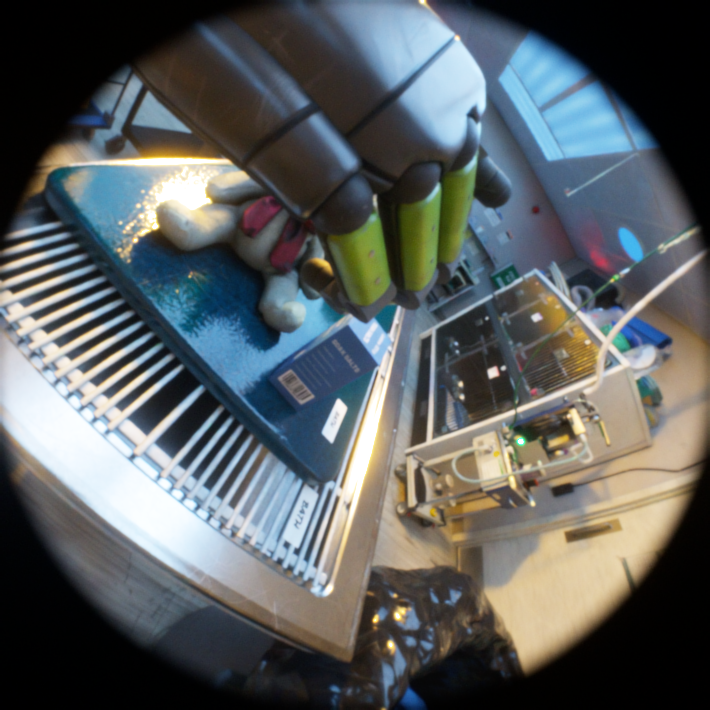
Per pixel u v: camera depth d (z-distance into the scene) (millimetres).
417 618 357
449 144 60
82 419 201
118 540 221
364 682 272
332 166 51
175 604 785
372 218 65
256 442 469
